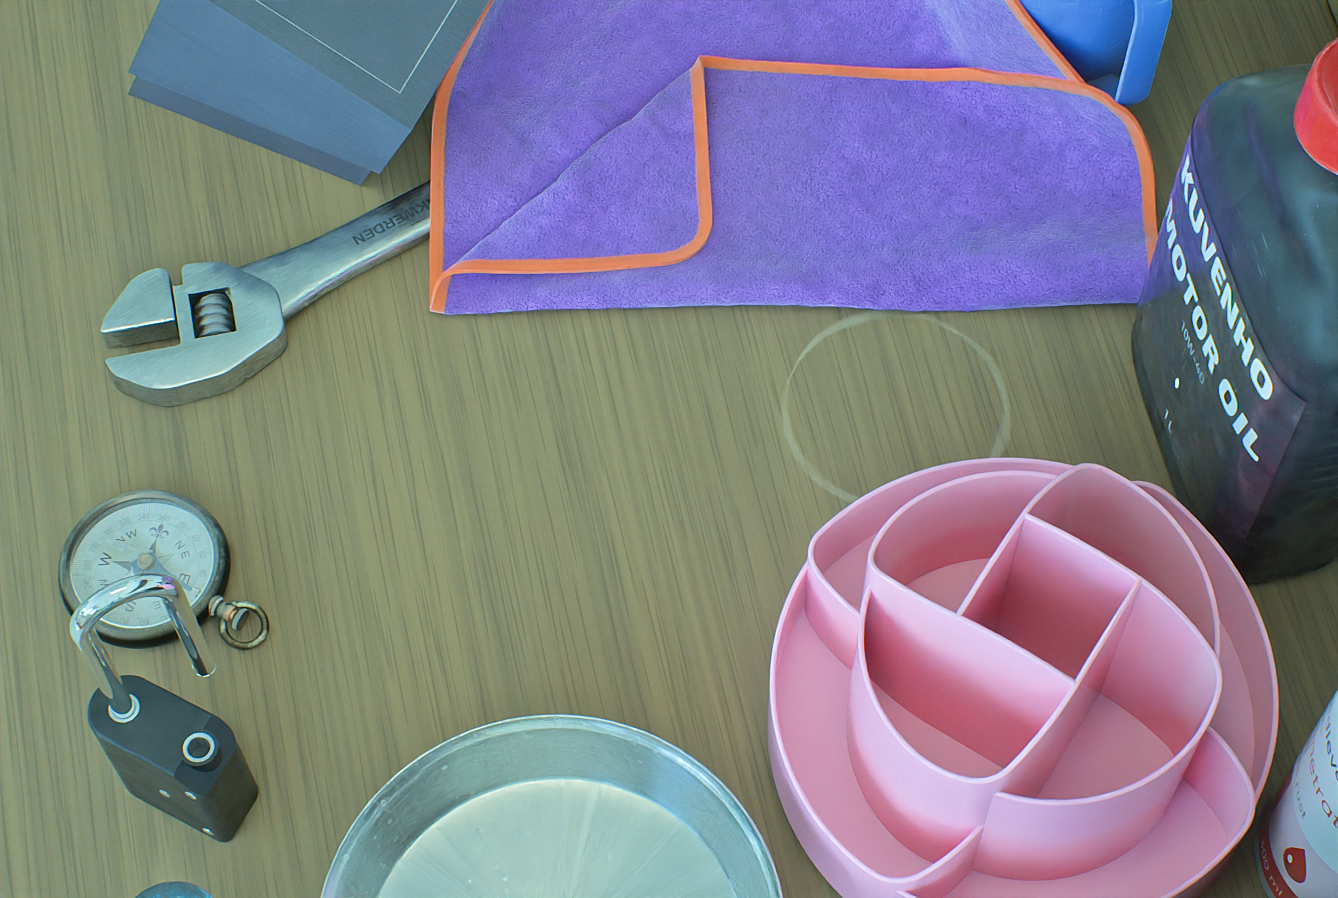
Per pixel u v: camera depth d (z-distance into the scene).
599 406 0.946
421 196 0.977
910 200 0.983
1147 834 0.858
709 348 0.958
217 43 0.936
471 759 0.850
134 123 1.004
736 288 0.958
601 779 0.866
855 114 1.001
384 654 0.901
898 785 0.821
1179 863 0.857
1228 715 0.881
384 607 0.909
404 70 0.934
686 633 0.905
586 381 0.951
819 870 0.860
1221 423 0.852
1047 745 0.794
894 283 0.960
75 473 0.934
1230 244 0.807
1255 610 0.862
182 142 1.000
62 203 0.987
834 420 0.944
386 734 0.887
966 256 0.963
